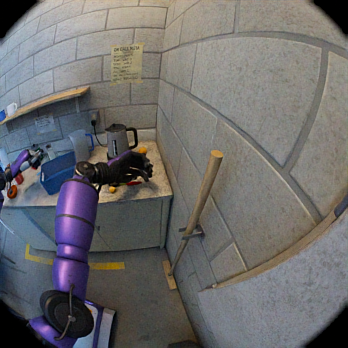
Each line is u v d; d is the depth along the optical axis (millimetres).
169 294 989
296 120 132
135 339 542
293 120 137
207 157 396
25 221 611
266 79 161
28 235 726
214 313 166
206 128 380
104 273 1044
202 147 417
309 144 119
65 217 276
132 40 637
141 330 642
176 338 602
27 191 599
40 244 859
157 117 1060
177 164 675
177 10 387
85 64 643
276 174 181
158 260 1258
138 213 844
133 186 786
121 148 881
